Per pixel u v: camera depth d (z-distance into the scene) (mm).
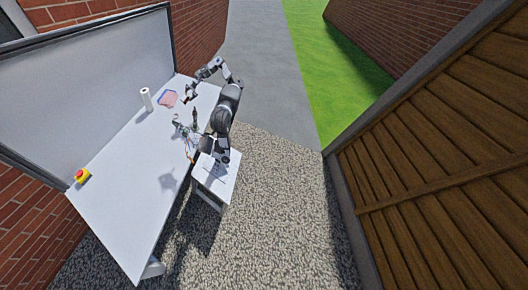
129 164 961
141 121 1245
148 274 721
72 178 866
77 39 744
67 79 745
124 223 731
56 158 784
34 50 607
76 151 878
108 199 811
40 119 680
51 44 629
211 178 1129
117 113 1109
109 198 815
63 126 779
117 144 1078
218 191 1061
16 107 597
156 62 1419
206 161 1223
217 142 754
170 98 1427
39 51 622
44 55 640
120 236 694
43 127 698
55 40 638
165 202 795
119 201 803
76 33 706
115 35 939
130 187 855
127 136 1130
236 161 1228
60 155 799
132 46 1092
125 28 997
